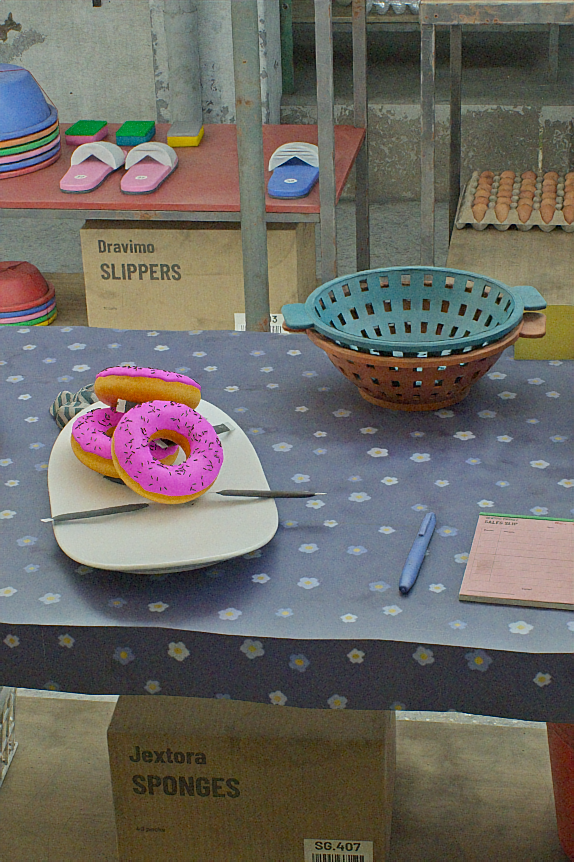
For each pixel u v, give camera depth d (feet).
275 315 11.202
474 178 12.707
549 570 4.705
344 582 4.718
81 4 15.755
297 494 5.014
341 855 6.027
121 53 15.898
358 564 4.807
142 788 5.990
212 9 14.905
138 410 5.114
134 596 4.688
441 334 6.042
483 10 9.763
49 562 4.878
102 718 7.114
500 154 15.690
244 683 4.573
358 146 11.627
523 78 16.173
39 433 5.681
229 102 15.245
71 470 5.290
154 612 4.607
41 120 11.334
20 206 10.747
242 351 6.274
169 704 6.045
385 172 15.938
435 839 6.327
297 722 5.918
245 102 9.838
